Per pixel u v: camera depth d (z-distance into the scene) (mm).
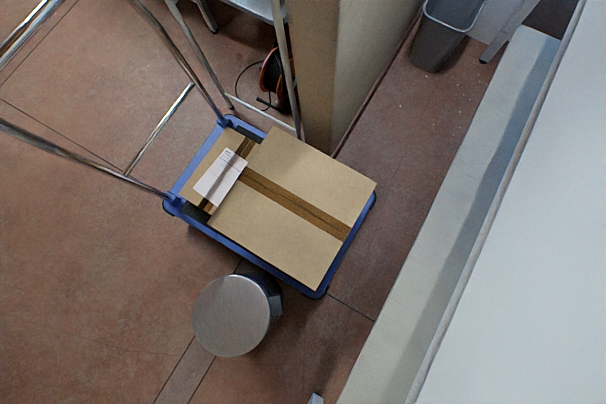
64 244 1306
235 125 1255
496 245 395
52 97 1468
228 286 939
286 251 854
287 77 877
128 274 1276
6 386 1182
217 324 914
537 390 229
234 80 1481
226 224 873
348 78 848
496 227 420
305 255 852
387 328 1002
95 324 1232
